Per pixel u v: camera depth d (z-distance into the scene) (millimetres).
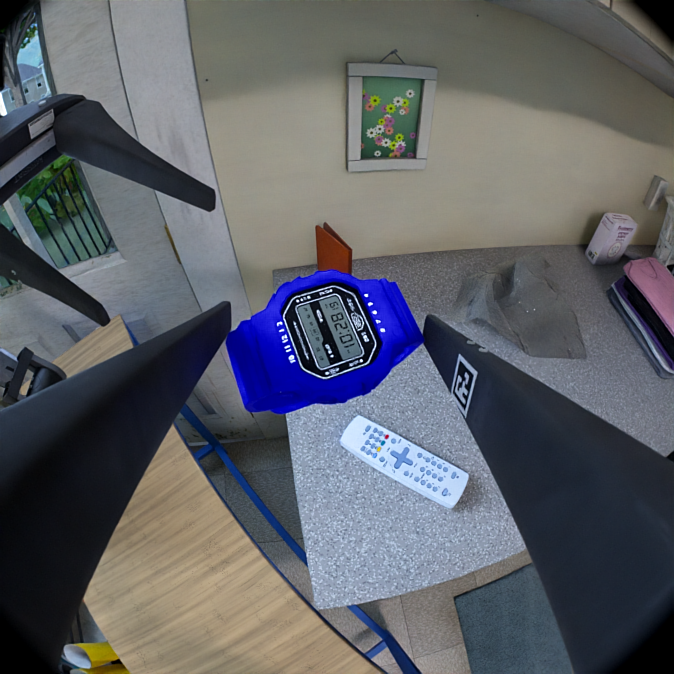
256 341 106
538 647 704
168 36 292
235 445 1369
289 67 388
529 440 51
